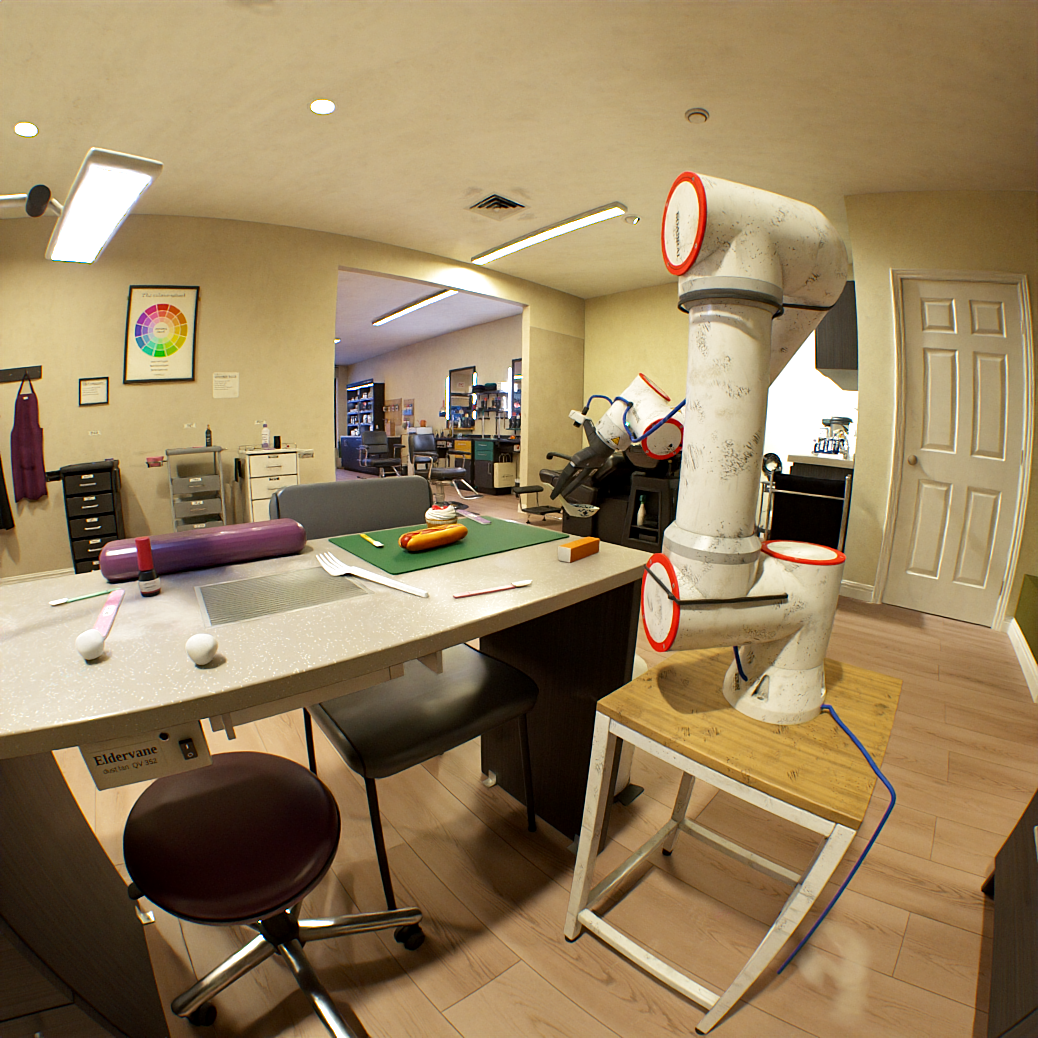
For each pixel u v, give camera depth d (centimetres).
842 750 41.7
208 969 49.0
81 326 220.9
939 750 103.2
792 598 46.8
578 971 60.9
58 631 36.7
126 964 35.8
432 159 235.7
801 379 377.6
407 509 108.6
